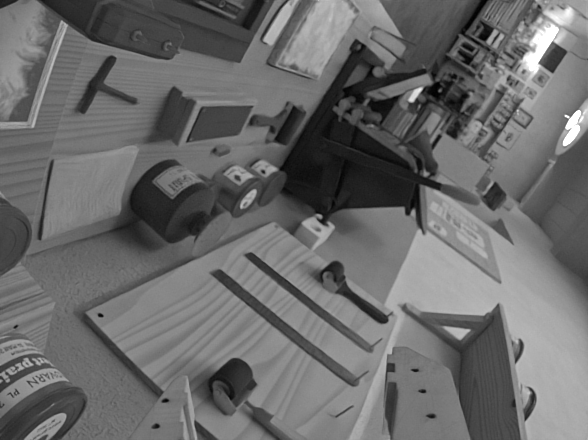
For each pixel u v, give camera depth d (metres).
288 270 0.871
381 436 0.597
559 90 7.951
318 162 1.186
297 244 0.999
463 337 1.007
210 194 0.688
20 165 0.302
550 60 7.877
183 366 0.509
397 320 0.966
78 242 0.609
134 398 0.441
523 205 6.550
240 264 0.793
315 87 1.047
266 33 0.672
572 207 5.407
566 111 7.974
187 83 0.595
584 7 6.144
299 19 0.713
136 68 0.483
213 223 0.672
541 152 8.356
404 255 1.394
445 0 5.055
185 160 0.738
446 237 1.878
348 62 1.099
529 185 8.585
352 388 0.647
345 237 1.245
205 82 0.632
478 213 4.051
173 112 0.580
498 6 7.415
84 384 0.416
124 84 0.483
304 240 1.042
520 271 2.278
